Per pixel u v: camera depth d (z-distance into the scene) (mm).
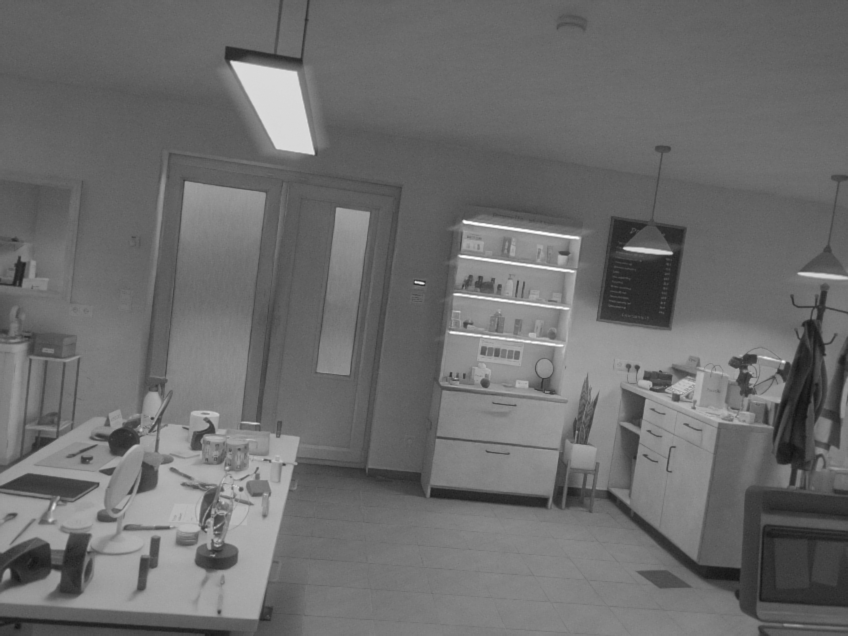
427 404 5250
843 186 4791
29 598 1428
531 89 3476
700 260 5426
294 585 3315
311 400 5342
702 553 4065
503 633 3117
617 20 2494
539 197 5234
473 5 2529
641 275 5368
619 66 2973
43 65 4329
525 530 4505
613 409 5432
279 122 2213
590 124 4012
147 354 5168
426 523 4393
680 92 3215
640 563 4194
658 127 3882
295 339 5292
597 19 2509
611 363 5402
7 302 4835
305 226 5237
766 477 4078
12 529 1742
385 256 5305
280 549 3706
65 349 4547
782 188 5139
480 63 3176
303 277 5264
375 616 3119
